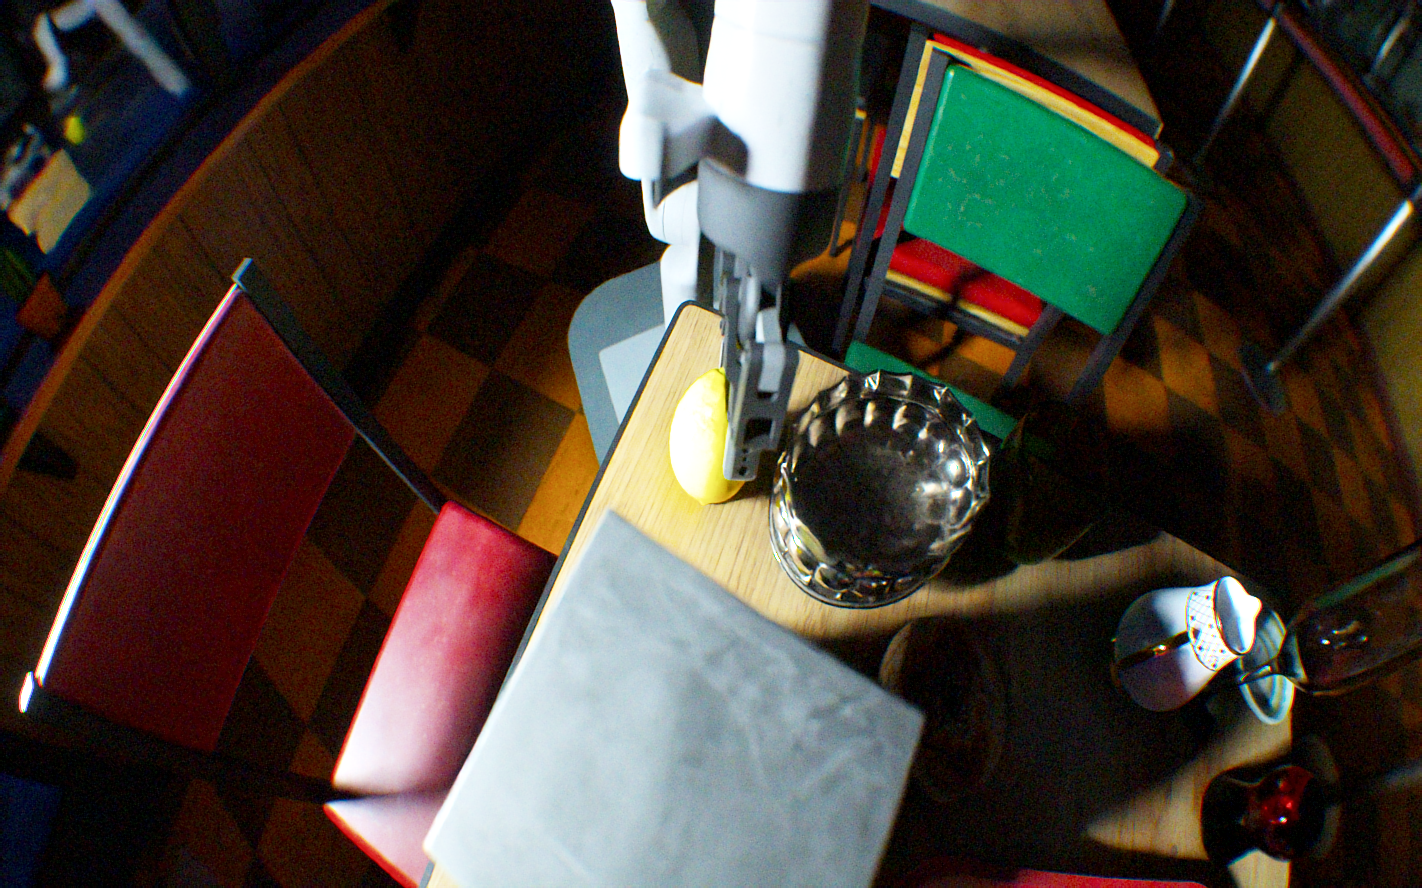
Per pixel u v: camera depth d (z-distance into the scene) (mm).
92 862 549
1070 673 304
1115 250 521
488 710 546
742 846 130
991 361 1378
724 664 154
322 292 1077
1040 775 275
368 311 1248
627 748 142
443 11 1144
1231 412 1327
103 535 238
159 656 287
